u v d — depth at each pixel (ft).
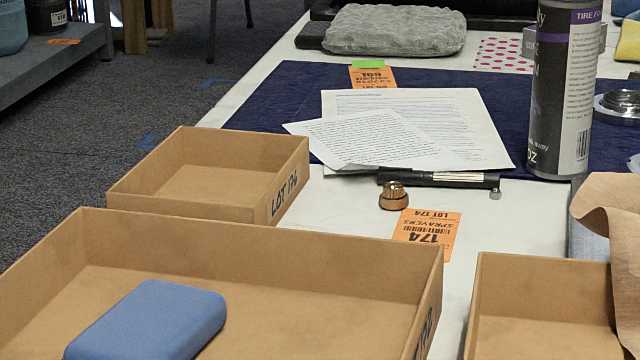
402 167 3.653
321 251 2.887
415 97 4.500
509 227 3.346
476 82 4.687
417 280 2.842
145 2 14.976
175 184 3.669
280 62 5.013
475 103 4.417
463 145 3.970
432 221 3.384
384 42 5.050
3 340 2.694
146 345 2.496
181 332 2.562
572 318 2.767
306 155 3.655
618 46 4.987
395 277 2.856
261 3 16.360
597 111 4.194
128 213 3.009
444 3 5.677
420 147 3.951
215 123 4.278
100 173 10.080
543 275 2.735
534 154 3.667
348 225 3.375
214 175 3.739
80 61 13.564
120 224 3.030
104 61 13.525
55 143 10.840
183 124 11.320
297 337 2.728
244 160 3.764
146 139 10.908
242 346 2.692
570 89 3.513
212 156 3.792
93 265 3.112
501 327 2.761
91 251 3.096
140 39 13.719
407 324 2.781
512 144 3.979
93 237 3.074
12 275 2.707
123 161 10.357
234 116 4.312
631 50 4.934
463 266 3.106
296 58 5.119
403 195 3.474
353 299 2.907
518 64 4.968
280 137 3.689
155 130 11.159
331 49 5.102
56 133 11.113
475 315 2.511
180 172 3.769
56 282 2.940
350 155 3.885
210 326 2.667
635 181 3.052
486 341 2.699
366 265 2.866
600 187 3.011
